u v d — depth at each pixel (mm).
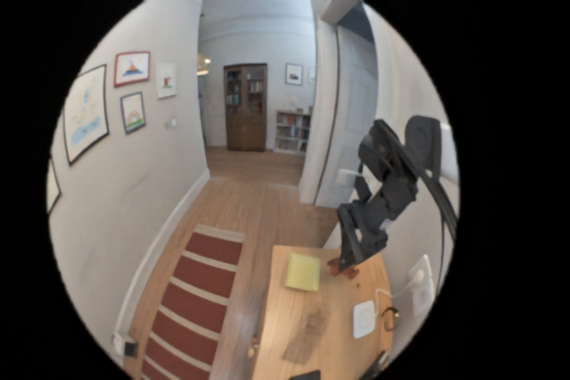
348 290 221
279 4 700
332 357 99
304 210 1671
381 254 284
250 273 1071
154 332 483
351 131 1068
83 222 269
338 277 256
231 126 2851
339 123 1062
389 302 136
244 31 1620
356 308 170
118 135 540
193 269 1055
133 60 339
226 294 909
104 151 440
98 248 384
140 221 885
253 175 2324
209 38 1752
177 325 619
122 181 664
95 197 400
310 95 2387
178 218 1480
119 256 592
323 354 114
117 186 616
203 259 1147
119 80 328
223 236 1367
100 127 339
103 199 479
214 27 1494
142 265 842
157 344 400
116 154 564
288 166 2613
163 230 1201
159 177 1116
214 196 1885
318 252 322
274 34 1607
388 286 177
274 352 142
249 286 978
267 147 3363
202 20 1097
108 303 292
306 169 1595
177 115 1197
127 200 731
